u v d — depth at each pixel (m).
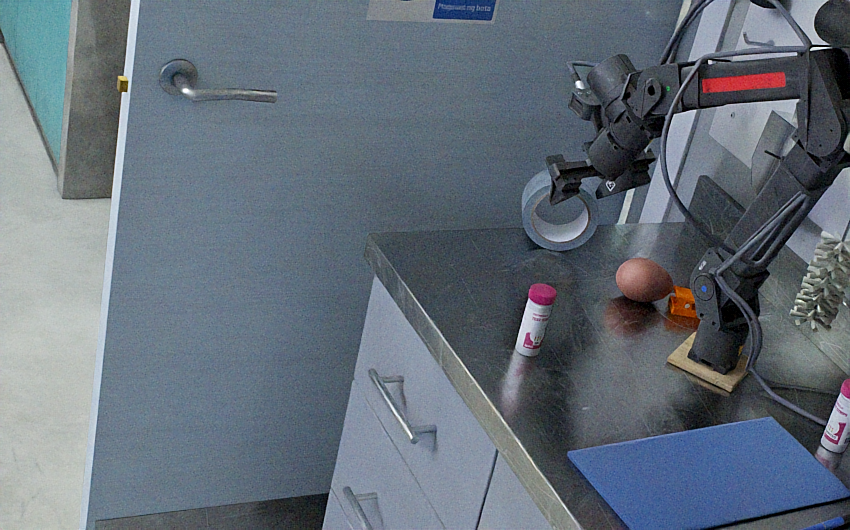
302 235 2.124
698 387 1.781
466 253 1.961
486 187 2.216
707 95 1.729
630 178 1.961
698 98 1.739
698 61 1.723
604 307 1.908
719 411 1.743
